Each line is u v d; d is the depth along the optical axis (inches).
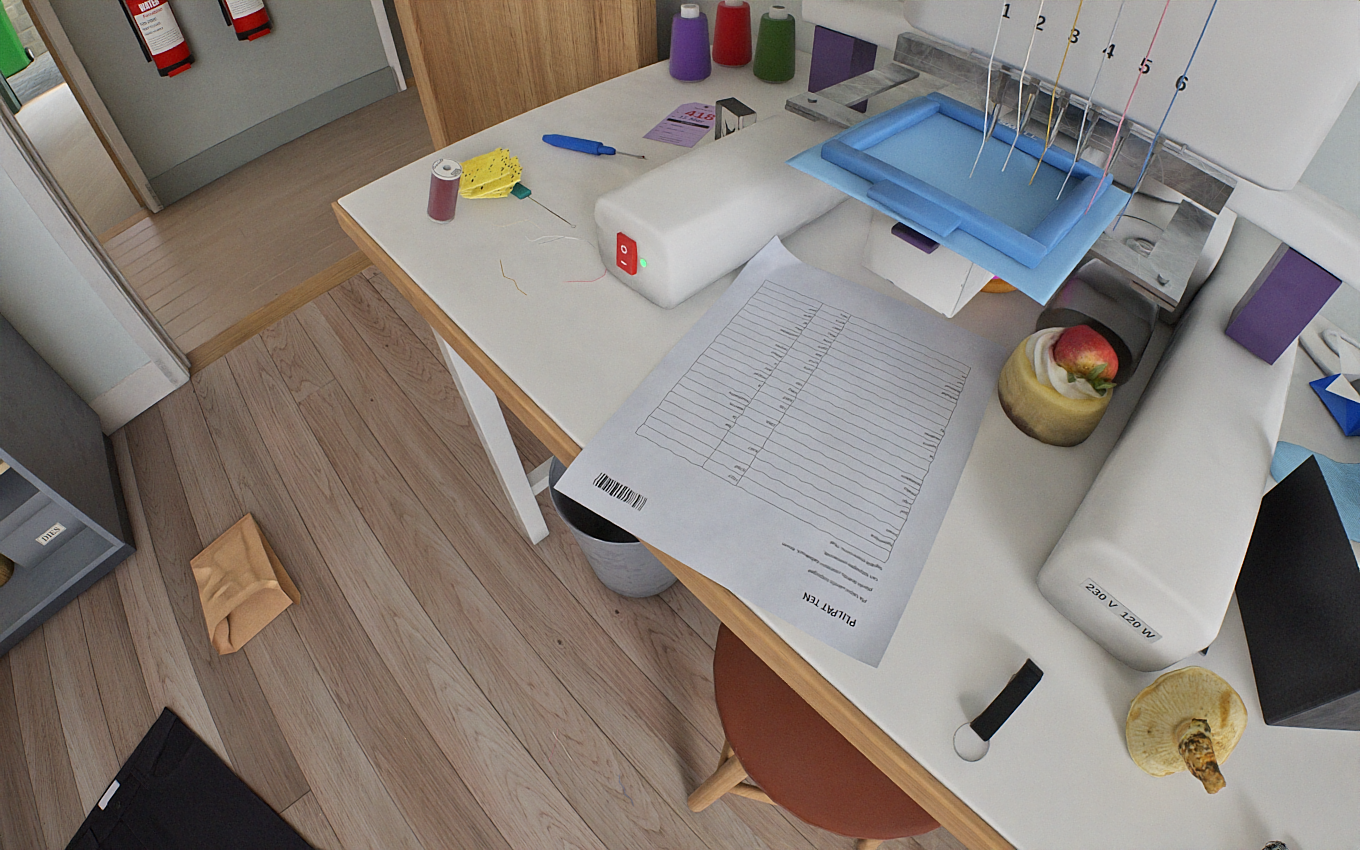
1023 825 9.82
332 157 88.63
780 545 13.64
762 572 13.26
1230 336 13.43
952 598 12.74
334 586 45.21
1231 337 13.42
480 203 22.28
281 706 39.26
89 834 31.58
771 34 26.53
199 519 48.78
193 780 35.11
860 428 15.54
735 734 21.19
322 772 36.63
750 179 17.53
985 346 17.29
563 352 17.36
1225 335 13.61
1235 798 9.48
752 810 35.76
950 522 13.87
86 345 48.82
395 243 20.97
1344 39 5.16
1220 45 6.44
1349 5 4.86
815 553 13.48
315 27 85.54
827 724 21.22
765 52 27.30
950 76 14.96
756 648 13.11
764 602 12.84
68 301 45.35
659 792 36.58
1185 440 11.56
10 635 39.45
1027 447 15.10
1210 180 11.29
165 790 34.43
